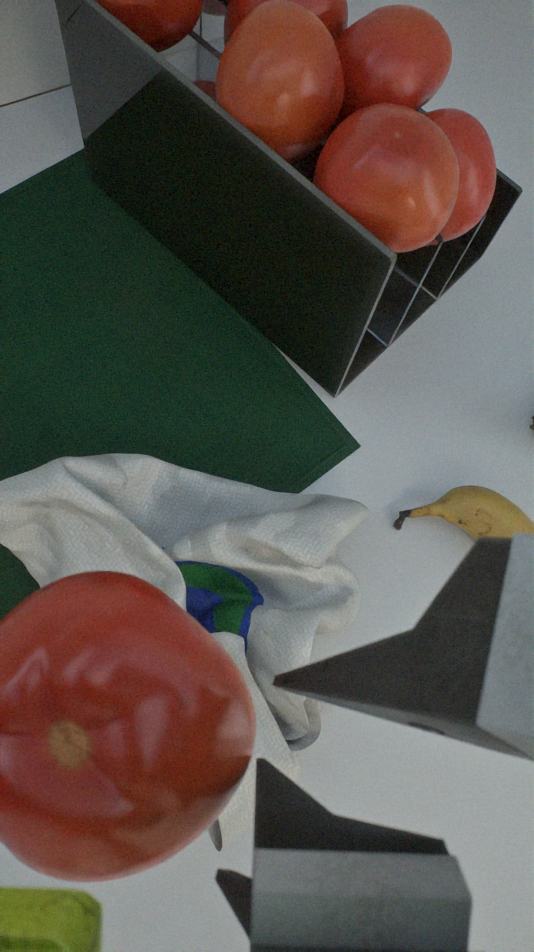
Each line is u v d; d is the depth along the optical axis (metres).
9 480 0.415
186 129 0.412
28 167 0.567
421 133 0.356
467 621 0.142
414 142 0.354
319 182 0.374
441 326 0.551
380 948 0.124
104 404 0.507
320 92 0.375
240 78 0.366
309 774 0.445
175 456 0.499
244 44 0.363
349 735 0.453
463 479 0.513
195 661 0.179
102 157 0.515
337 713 0.457
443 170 0.361
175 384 0.515
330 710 0.450
